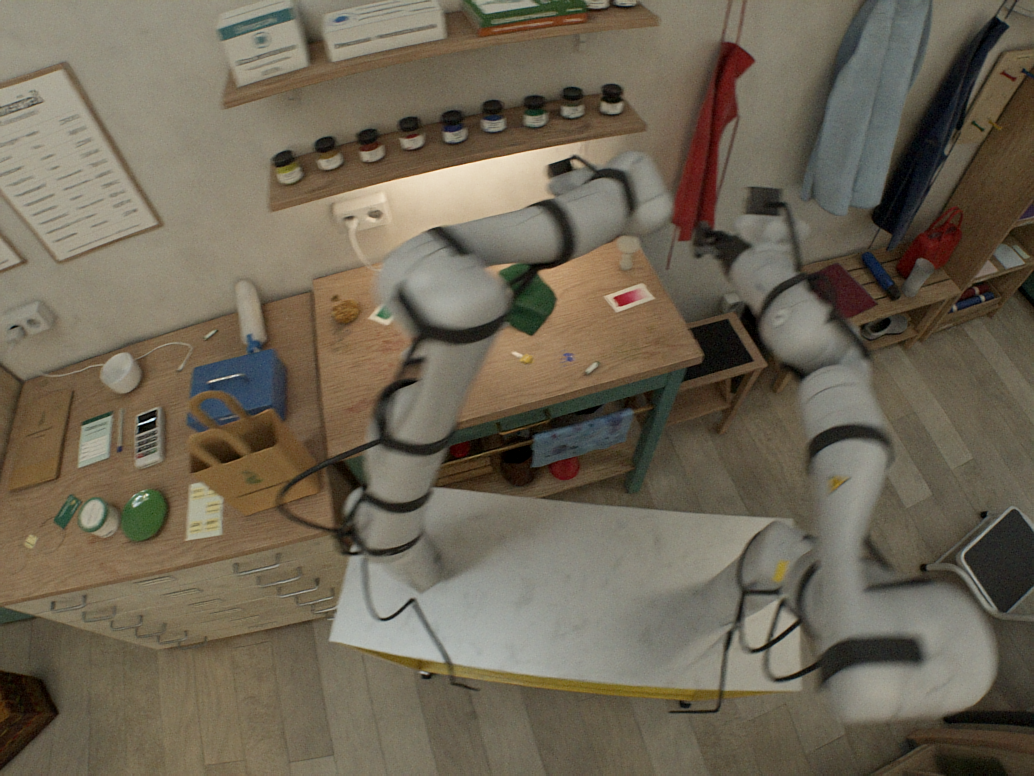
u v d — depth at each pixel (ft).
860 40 3.733
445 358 1.510
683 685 2.858
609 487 6.662
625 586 3.203
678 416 6.348
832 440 1.330
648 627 3.058
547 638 3.057
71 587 3.348
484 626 3.111
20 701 4.743
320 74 2.853
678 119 4.448
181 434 4.060
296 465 3.384
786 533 2.260
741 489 6.544
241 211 4.001
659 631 3.041
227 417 3.848
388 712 5.317
